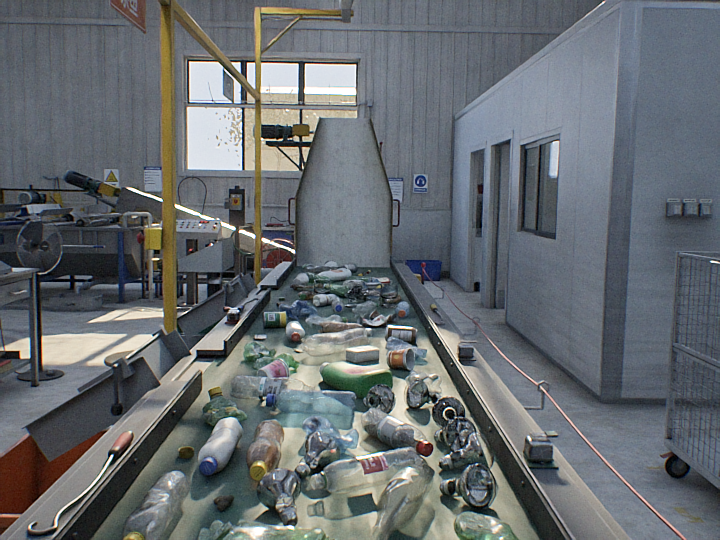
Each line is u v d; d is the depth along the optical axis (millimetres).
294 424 1711
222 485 1347
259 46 4832
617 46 4693
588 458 3852
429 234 12190
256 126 4885
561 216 5883
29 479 2479
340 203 5535
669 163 4752
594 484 3503
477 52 11912
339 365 2063
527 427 1624
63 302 8272
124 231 8917
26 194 9444
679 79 4698
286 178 12076
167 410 1608
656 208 4781
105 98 11901
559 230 5933
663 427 4399
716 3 4650
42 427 1994
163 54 2446
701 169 4759
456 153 11747
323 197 5526
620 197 4767
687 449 3424
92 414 1993
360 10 11803
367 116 11992
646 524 3080
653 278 4828
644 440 4155
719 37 4674
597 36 5084
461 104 11994
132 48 11828
